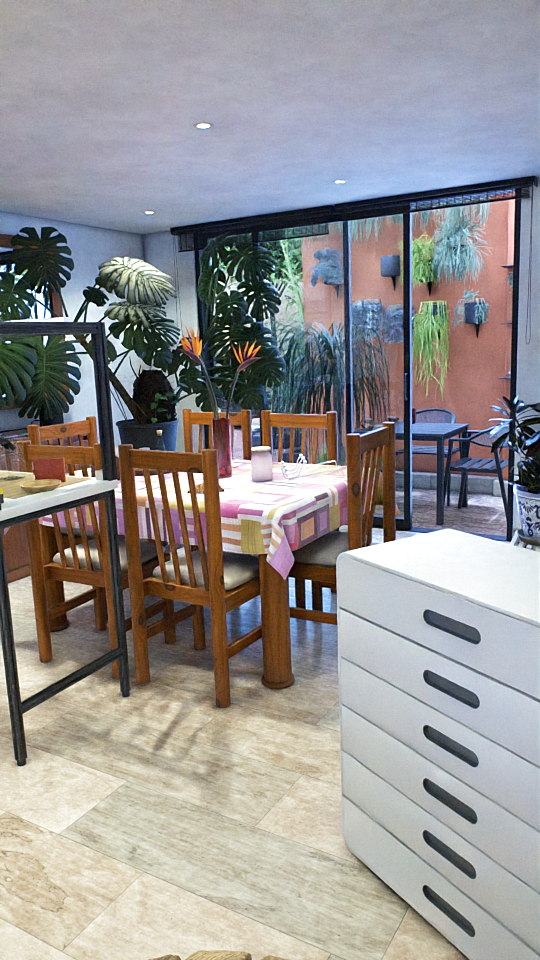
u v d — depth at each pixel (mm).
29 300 4776
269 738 2631
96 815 2232
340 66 2531
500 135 3483
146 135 3265
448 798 1658
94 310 5692
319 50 2385
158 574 3071
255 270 5255
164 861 2021
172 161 3739
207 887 1918
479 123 3273
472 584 1576
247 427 4245
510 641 1423
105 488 2777
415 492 6727
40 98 2737
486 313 6187
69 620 3857
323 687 3003
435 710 1638
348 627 1882
